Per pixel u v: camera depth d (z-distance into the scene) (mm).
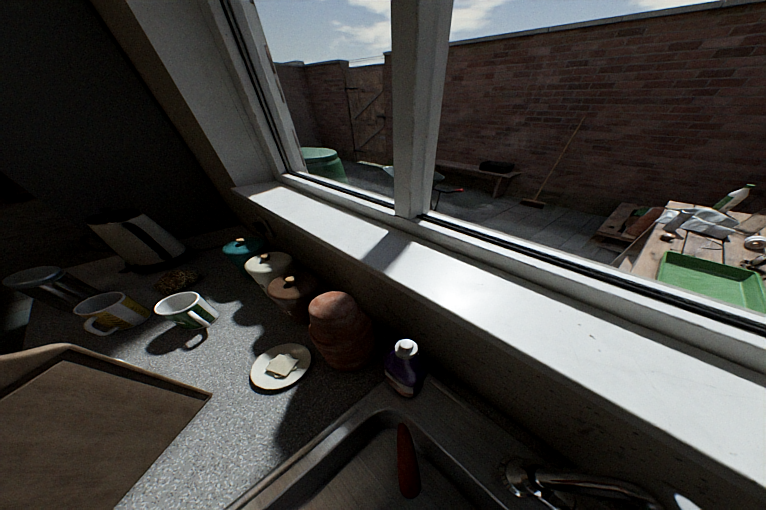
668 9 1931
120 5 478
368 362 485
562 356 253
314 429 395
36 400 234
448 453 368
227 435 387
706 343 257
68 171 723
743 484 176
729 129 2094
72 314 604
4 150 634
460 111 3495
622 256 1839
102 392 282
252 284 707
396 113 345
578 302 322
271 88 661
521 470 300
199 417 409
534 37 2545
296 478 342
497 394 402
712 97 2055
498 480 342
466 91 3285
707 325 251
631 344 266
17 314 1620
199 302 538
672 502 134
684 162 2376
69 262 2142
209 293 673
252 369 470
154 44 494
